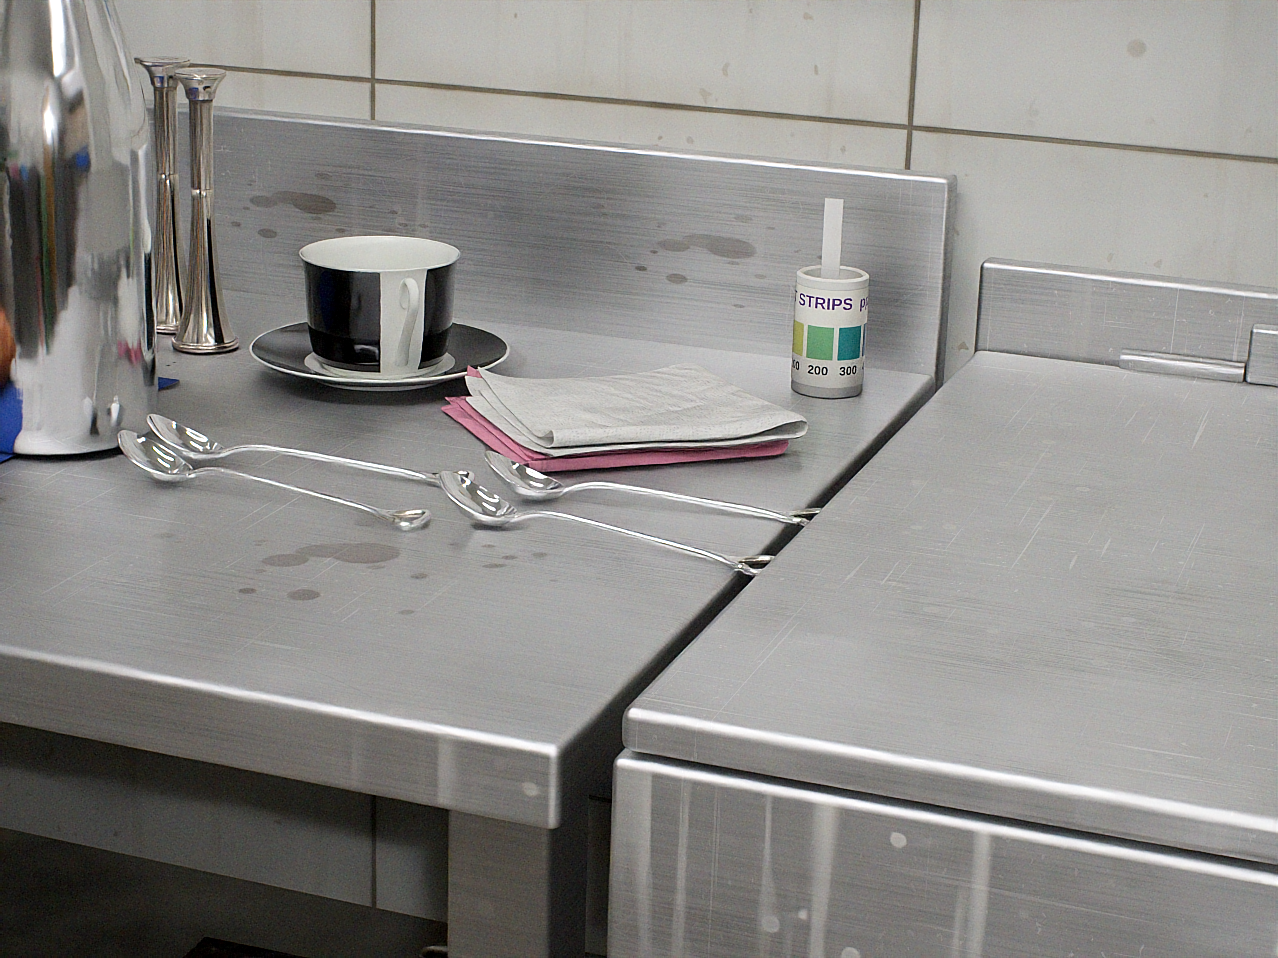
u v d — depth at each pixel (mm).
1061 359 1196
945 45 1195
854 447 1092
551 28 1265
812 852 741
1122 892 708
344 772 794
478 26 1280
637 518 985
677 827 755
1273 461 1032
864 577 875
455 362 1188
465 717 784
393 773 787
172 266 1245
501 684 812
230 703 802
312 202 1318
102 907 1405
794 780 745
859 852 735
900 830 728
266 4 1320
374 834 1445
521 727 778
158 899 1417
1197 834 696
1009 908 723
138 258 1030
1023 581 876
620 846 764
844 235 1217
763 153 1244
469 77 1289
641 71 1255
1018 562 896
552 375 1194
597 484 996
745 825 746
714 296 1251
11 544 930
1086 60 1173
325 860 1463
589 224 1264
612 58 1258
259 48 1329
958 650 808
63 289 1008
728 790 745
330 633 852
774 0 1219
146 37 1352
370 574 911
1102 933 714
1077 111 1181
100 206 1006
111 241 1014
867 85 1215
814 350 1162
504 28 1275
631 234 1258
